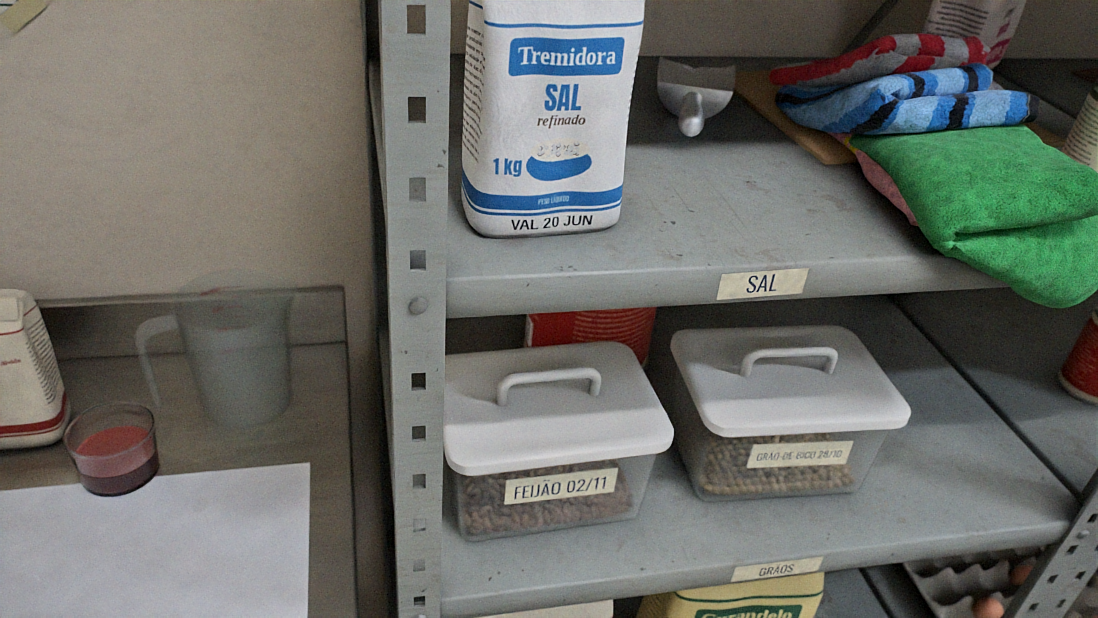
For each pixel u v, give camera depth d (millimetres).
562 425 773
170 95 897
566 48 531
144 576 796
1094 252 643
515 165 570
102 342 1028
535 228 601
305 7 873
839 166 753
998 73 1013
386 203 523
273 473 911
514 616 902
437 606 750
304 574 811
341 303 1066
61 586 781
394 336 570
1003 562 1318
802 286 624
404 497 662
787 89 835
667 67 895
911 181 646
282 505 876
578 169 585
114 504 861
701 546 828
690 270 594
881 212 687
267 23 875
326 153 969
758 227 649
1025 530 885
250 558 821
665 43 976
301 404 1002
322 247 1039
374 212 1002
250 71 899
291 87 918
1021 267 625
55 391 905
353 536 854
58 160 913
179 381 1017
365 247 1051
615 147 584
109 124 902
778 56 1016
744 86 888
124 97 889
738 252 616
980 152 639
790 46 1011
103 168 928
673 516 856
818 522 865
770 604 983
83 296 1011
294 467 920
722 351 884
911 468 941
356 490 1293
